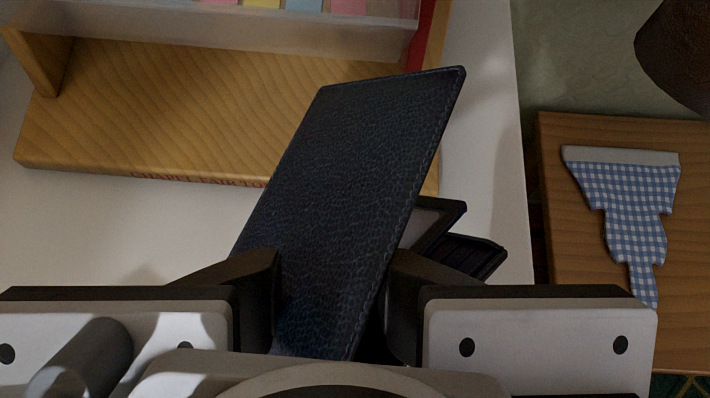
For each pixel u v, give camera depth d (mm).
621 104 677
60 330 69
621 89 646
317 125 199
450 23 359
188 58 325
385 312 132
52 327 69
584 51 583
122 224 300
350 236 145
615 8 519
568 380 77
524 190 316
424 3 165
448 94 154
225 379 53
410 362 125
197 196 308
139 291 76
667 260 593
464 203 195
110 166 298
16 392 70
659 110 685
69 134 303
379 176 152
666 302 576
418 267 129
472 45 353
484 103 337
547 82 641
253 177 298
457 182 316
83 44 326
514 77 346
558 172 630
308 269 149
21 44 280
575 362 76
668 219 612
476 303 76
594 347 76
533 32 558
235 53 327
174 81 319
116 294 75
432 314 73
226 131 307
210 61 325
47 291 75
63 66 315
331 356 123
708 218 614
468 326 74
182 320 70
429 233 182
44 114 308
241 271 121
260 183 302
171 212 304
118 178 310
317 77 323
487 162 321
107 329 66
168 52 326
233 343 76
